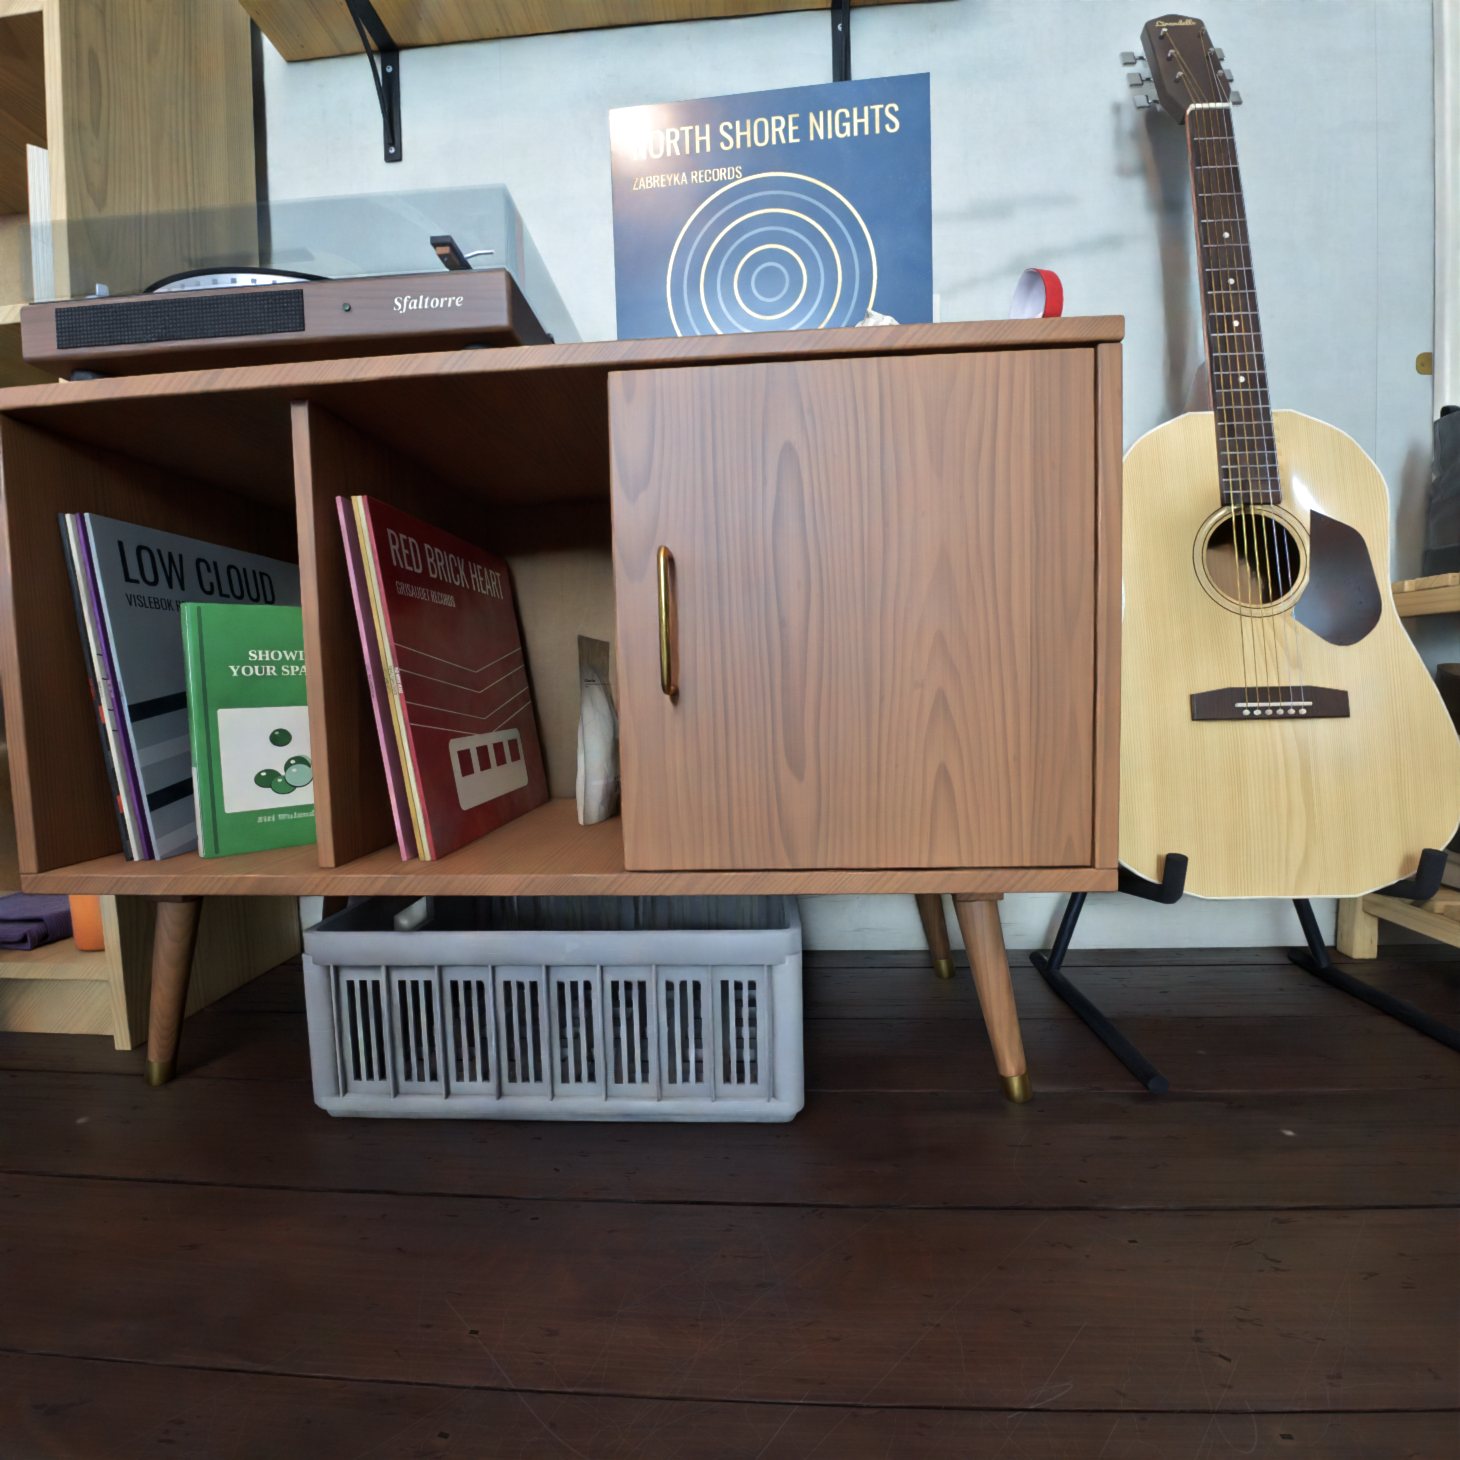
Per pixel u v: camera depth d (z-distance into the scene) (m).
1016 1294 0.410
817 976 0.877
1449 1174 0.490
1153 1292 0.407
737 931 0.569
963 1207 0.484
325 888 0.569
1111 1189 0.494
